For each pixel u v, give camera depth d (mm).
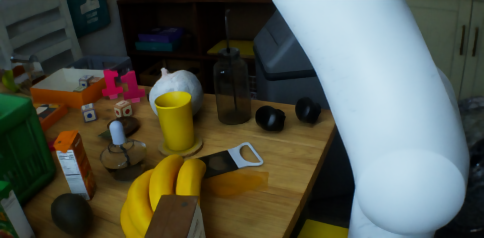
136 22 2321
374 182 291
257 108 886
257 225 559
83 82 1055
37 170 709
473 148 1157
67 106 987
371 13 297
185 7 2372
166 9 2440
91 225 581
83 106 902
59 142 587
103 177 697
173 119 706
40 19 1719
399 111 292
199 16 2010
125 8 2208
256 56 1544
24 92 1100
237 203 607
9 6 1542
